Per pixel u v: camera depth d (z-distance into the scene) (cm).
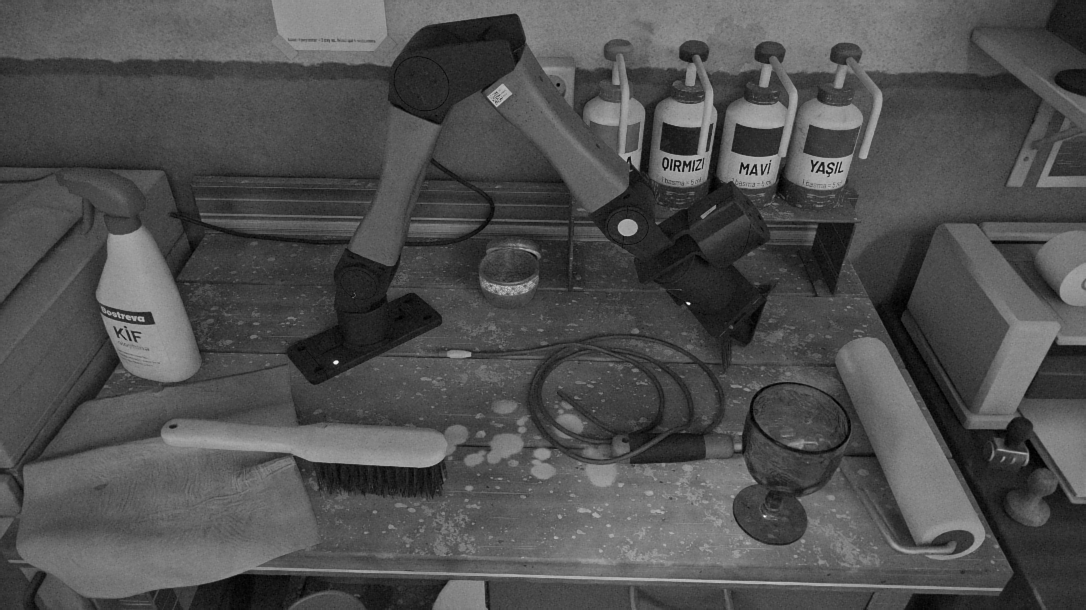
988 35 97.7
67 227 99.2
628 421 88.1
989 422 103.0
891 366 87.1
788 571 73.6
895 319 123.9
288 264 112.5
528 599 84.9
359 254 87.2
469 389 92.1
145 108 110.8
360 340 95.3
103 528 75.8
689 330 101.1
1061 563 88.6
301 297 106.2
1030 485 90.9
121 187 78.2
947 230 109.9
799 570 73.5
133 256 82.0
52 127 113.1
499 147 113.0
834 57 91.2
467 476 81.6
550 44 103.5
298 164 115.7
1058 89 83.9
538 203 114.0
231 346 98.0
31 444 86.1
